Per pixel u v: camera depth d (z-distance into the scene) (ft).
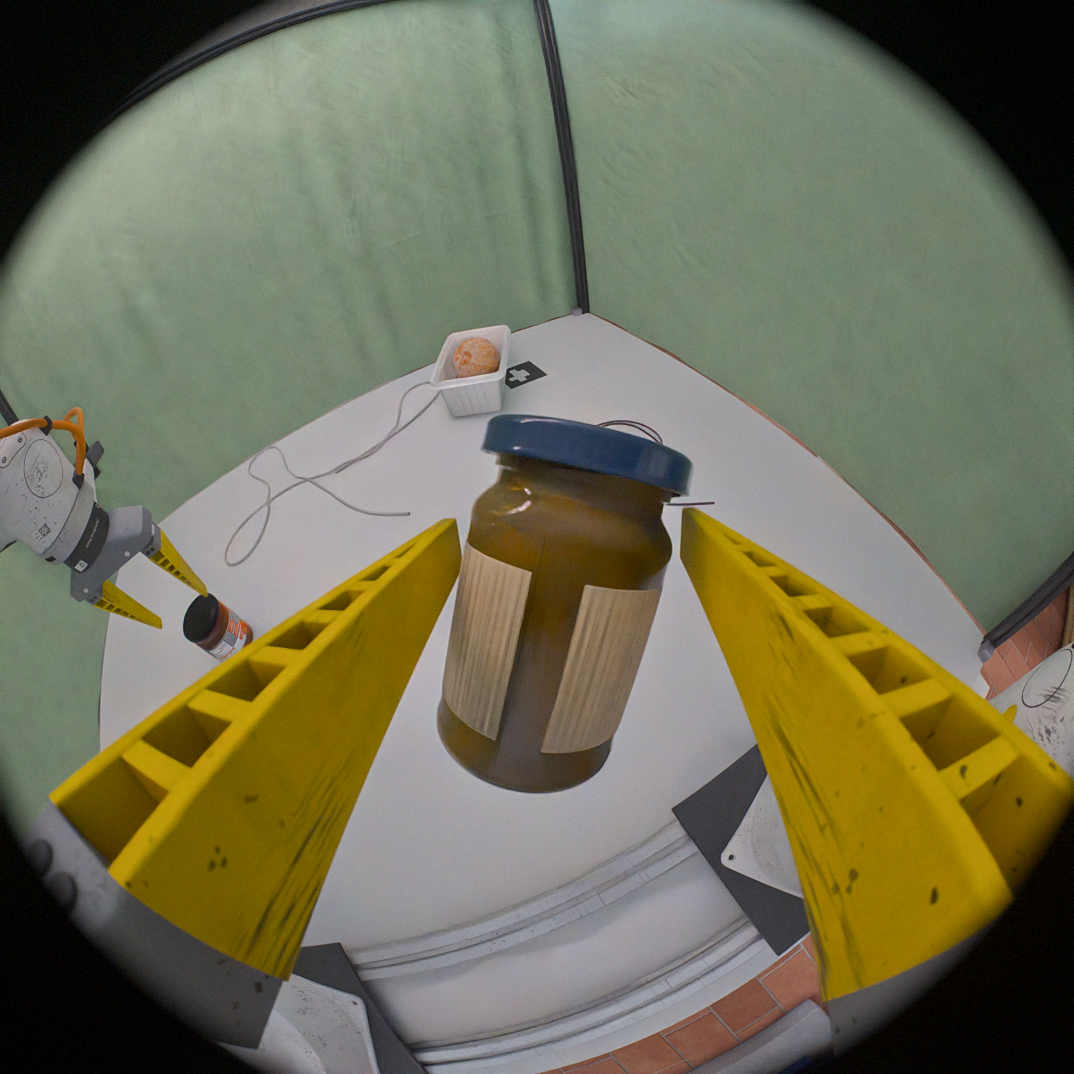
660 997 0.492
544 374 2.205
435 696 1.196
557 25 0.913
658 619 1.256
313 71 0.774
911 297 0.774
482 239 2.039
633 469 0.239
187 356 1.585
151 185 0.751
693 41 0.616
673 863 0.734
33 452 0.361
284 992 0.392
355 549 1.606
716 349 1.864
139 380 1.442
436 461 1.863
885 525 1.306
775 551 1.333
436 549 0.293
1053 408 0.400
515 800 0.977
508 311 2.503
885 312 0.912
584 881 0.741
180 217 1.015
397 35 0.779
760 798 0.746
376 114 1.168
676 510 1.507
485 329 2.156
